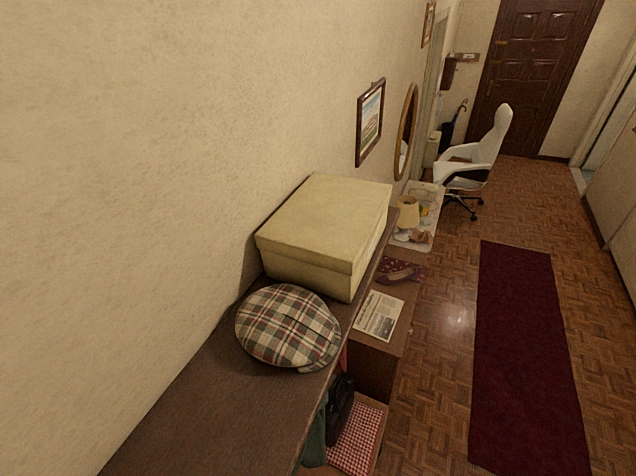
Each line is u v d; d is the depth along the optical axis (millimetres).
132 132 358
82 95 303
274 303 577
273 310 563
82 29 291
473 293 2778
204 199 492
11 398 307
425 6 1806
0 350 289
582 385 2104
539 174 4409
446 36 3225
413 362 2296
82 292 347
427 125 3535
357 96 1060
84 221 332
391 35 1278
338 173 1062
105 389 404
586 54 3861
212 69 446
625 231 2850
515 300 2686
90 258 347
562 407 1997
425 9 1827
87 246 341
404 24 1439
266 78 568
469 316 2588
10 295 287
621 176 3109
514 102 4478
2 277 278
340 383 1406
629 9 3495
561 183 4185
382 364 1575
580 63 3933
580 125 4307
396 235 2228
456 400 2070
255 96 551
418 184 2705
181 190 445
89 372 378
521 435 1886
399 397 2105
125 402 439
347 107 994
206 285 546
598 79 3949
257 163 604
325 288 629
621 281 2798
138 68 348
